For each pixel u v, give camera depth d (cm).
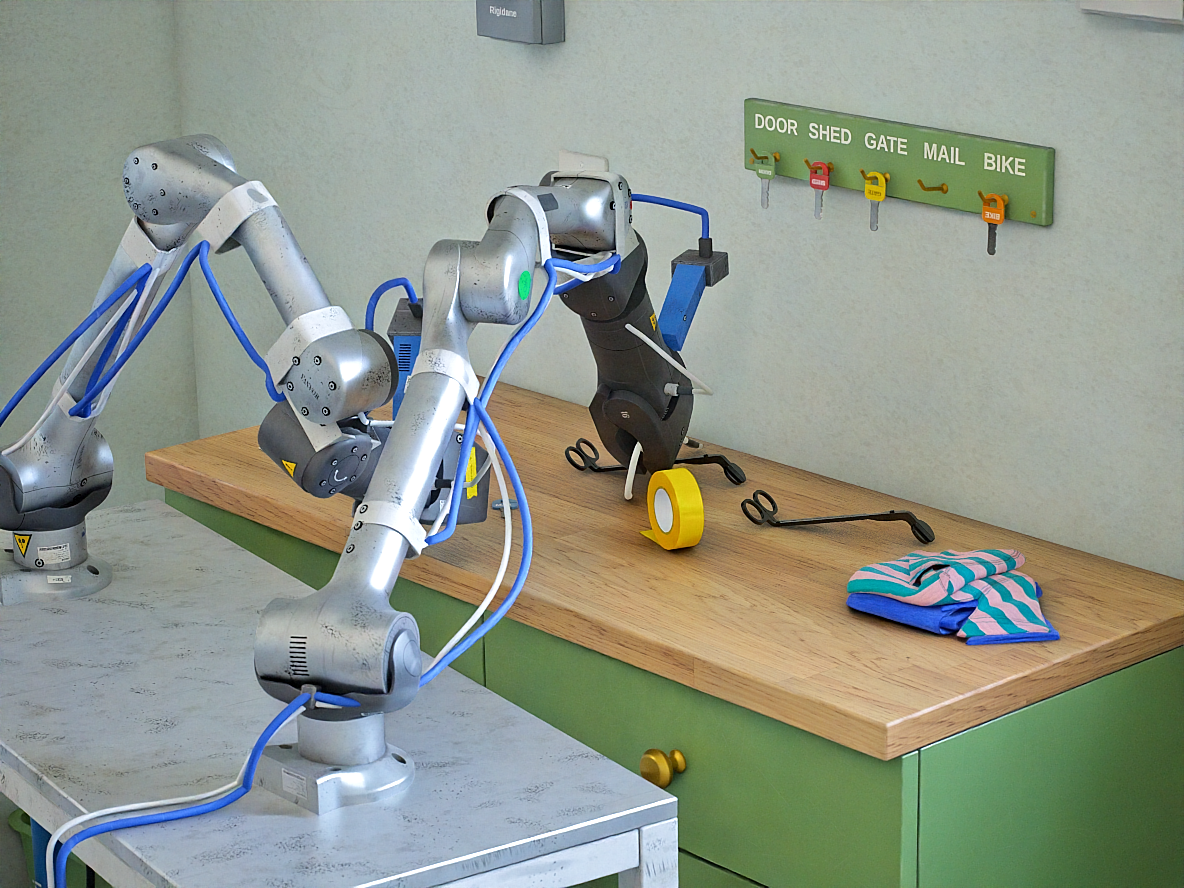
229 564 270.6
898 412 274.7
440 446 228.0
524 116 306.7
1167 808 247.2
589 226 252.4
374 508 223.4
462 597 257.5
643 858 217.2
